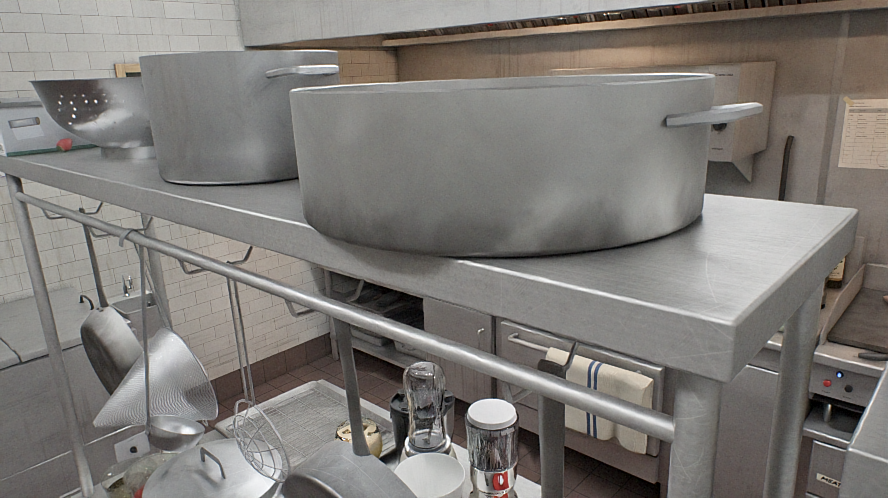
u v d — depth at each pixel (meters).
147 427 0.955
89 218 0.980
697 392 0.344
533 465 2.975
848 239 0.495
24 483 2.295
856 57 2.512
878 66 2.471
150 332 2.672
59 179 0.949
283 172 0.743
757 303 0.327
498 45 3.652
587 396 0.403
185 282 3.381
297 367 4.047
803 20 2.603
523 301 0.388
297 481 0.762
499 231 0.406
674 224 0.450
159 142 0.752
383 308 3.803
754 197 2.897
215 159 0.720
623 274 0.375
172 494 1.096
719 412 0.352
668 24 2.852
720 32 2.828
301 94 0.461
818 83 2.620
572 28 3.142
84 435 2.424
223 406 3.615
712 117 0.397
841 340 2.113
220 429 1.669
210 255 3.464
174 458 1.212
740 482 2.321
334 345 4.099
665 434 0.368
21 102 1.110
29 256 1.272
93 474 2.475
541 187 0.397
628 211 0.419
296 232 0.543
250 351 3.761
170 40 3.113
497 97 0.381
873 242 2.623
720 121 0.398
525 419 2.972
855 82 2.534
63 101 0.931
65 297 2.802
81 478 1.424
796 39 2.636
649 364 2.453
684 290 0.346
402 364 3.646
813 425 2.133
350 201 0.443
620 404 0.390
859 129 2.561
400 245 0.428
